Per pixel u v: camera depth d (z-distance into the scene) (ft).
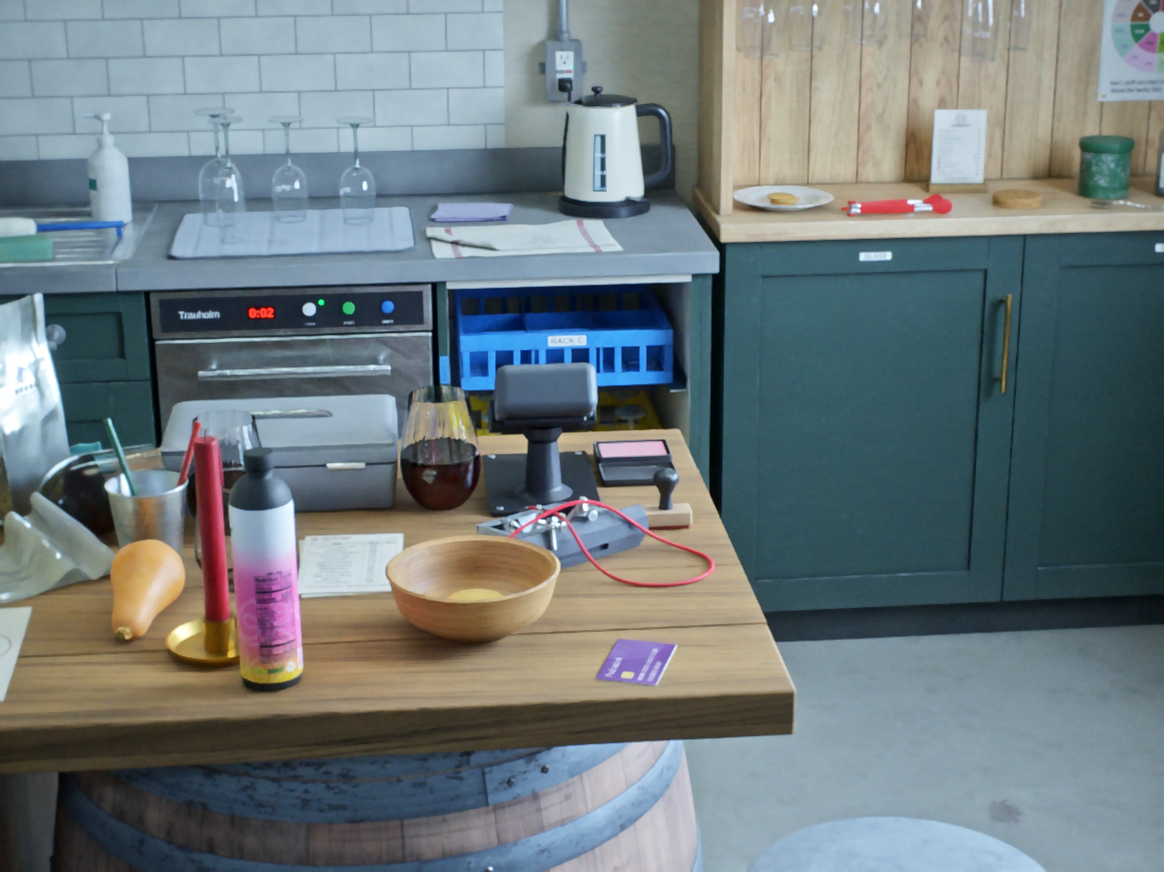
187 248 12.020
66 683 5.737
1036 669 13.382
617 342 12.318
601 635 6.024
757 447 13.207
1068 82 13.748
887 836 8.152
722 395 13.079
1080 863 11.029
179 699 5.633
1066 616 13.965
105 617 6.180
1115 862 11.036
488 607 5.792
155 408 12.092
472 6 13.239
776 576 13.513
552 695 5.639
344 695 5.649
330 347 11.953
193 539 6.797
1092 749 12.296
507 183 13.594
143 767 5.554
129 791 6.109
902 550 13.539
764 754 12.268
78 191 13.343
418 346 12.001
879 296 12.956
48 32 13.040
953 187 13.471
